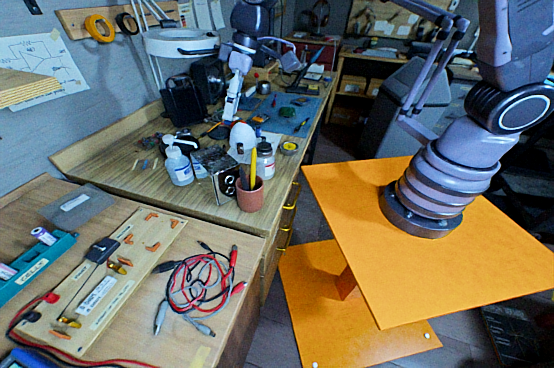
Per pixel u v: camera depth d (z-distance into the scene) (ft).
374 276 1.649
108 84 2.226
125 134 2.455
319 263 4.171
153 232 1.531
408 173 1.847
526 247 1.894
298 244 4.500
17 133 1.681
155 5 1.693
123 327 1.150
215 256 1.449
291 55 1.142
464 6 6.072
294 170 2.154
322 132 7.866
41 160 1.868
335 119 8.253
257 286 2.126
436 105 5.054
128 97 2.471
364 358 3.144
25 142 1.739
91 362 1.036
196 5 3.068
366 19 6.790
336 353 3.172
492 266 1.750
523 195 4.943
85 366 1.024
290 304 3.624
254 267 1.421
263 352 3.179
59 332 1.065
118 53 2.238
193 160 1.718
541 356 3.208
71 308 1.170
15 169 1.725
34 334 1.081
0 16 1.452
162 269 1.355
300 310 3.564
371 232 1.940
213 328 1.164
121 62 2.292
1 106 0.930
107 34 1.926
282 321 3.477
